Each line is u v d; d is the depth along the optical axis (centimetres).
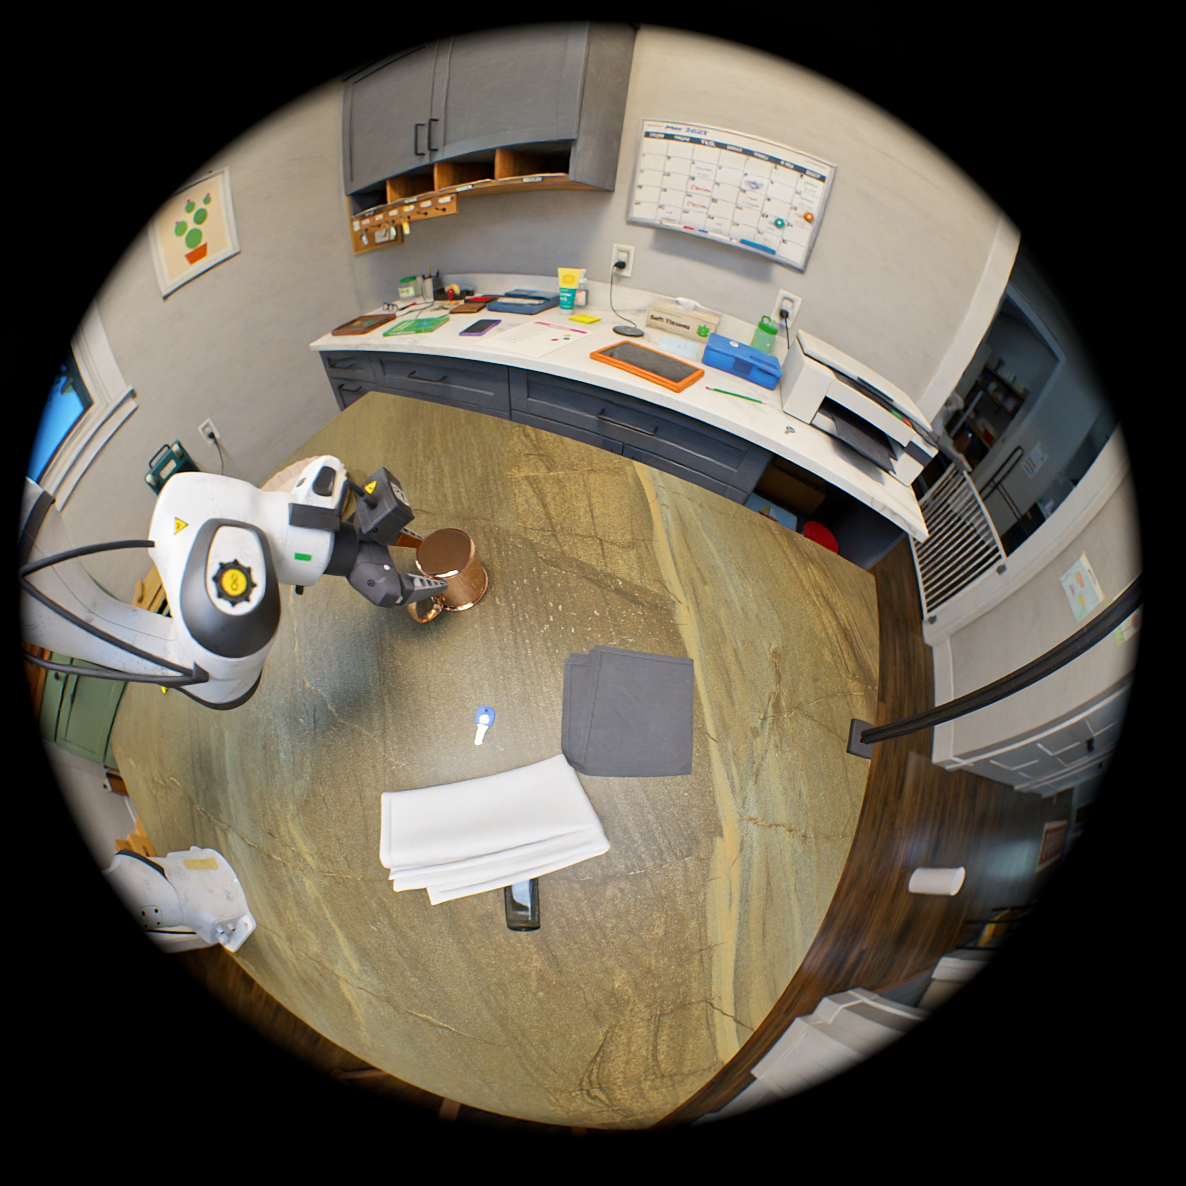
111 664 7.9
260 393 106.1
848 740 40.5
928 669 132.3
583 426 84.7
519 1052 12.6
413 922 24.6
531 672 44.6
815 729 41.9
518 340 76.9
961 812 81.0
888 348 64.2
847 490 60.0
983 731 76.0
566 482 63.4
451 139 34.4
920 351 56.7
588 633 48.2
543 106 24.6
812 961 55.9
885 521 71.4
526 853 27.0
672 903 29.1
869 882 74.1
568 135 33.1
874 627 52.1
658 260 80.2
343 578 49.2
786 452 61.9
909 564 174.7
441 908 26.6
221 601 14.0
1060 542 43.5
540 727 40.9
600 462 67.2
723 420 63.8
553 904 28.7
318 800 31.2
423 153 37.7
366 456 65.1
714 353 74.0
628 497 62.6
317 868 25.6
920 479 209.3
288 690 38.4
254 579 16.8
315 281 94.9
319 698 38.8
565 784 33.9
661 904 29.0
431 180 59.6
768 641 49.3
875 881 73.6
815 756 39.6
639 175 53.6
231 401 91.9
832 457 62.0
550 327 84.0
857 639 50.5
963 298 30.7
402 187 53.9
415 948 22.3
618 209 67.7
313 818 29.6
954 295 32.7
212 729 31.5
